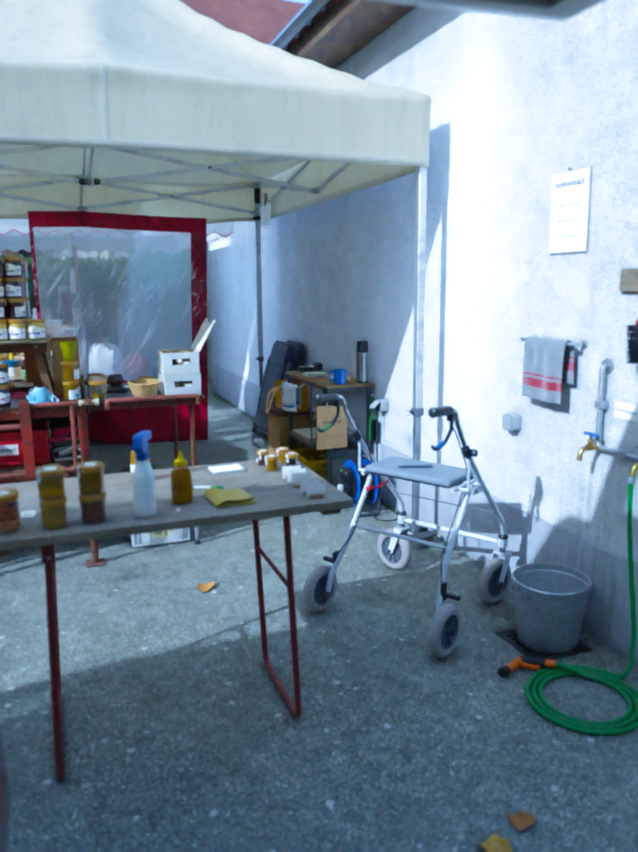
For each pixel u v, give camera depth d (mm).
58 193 5421
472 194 3244
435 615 2476
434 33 3436
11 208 5321
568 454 2756
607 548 2586
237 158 5331
